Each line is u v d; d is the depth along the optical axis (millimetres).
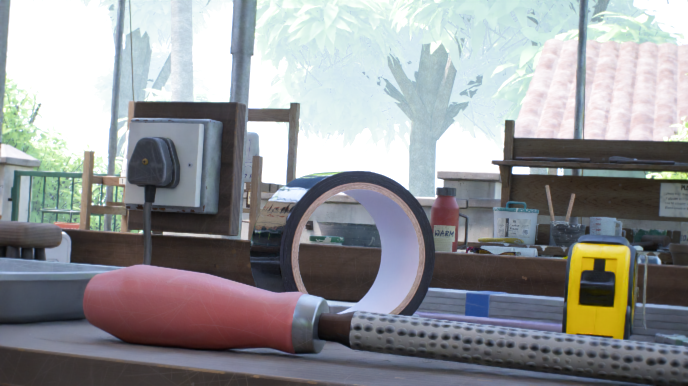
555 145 5572
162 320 589
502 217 5286
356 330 571
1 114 3171
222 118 1117
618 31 17392
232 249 1128
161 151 1070
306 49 21339
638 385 546
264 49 21187
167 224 1134
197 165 1085
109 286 601
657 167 5241
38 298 683
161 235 1158
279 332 576
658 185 5383
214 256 1134
